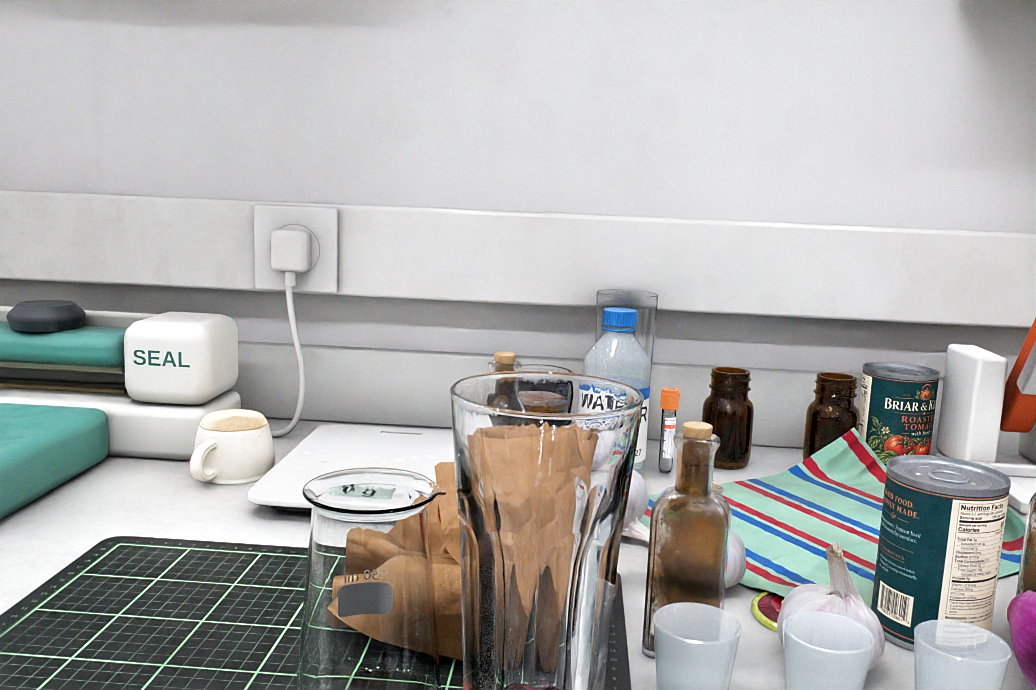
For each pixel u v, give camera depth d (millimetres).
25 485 698
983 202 922
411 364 971
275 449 883
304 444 841
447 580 482
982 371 782
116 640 511
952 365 834
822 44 908
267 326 996
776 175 932
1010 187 918
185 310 999
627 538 696
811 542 699
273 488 721
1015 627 487
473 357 965
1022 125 908
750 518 745
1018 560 675
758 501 787
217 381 842
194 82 958
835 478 856
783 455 932
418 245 919
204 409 830
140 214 934
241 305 994
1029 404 791
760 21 909
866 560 669
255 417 799
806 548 687
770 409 952
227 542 651
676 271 905
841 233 888
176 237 935
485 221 910
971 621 529
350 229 921
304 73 948
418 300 979
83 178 983
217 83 956
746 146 929
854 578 637
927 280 890
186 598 564
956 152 916
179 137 968
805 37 908
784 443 957
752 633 554
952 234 881
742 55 915
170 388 820
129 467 813
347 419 986
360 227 920
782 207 937
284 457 801
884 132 918
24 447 703
